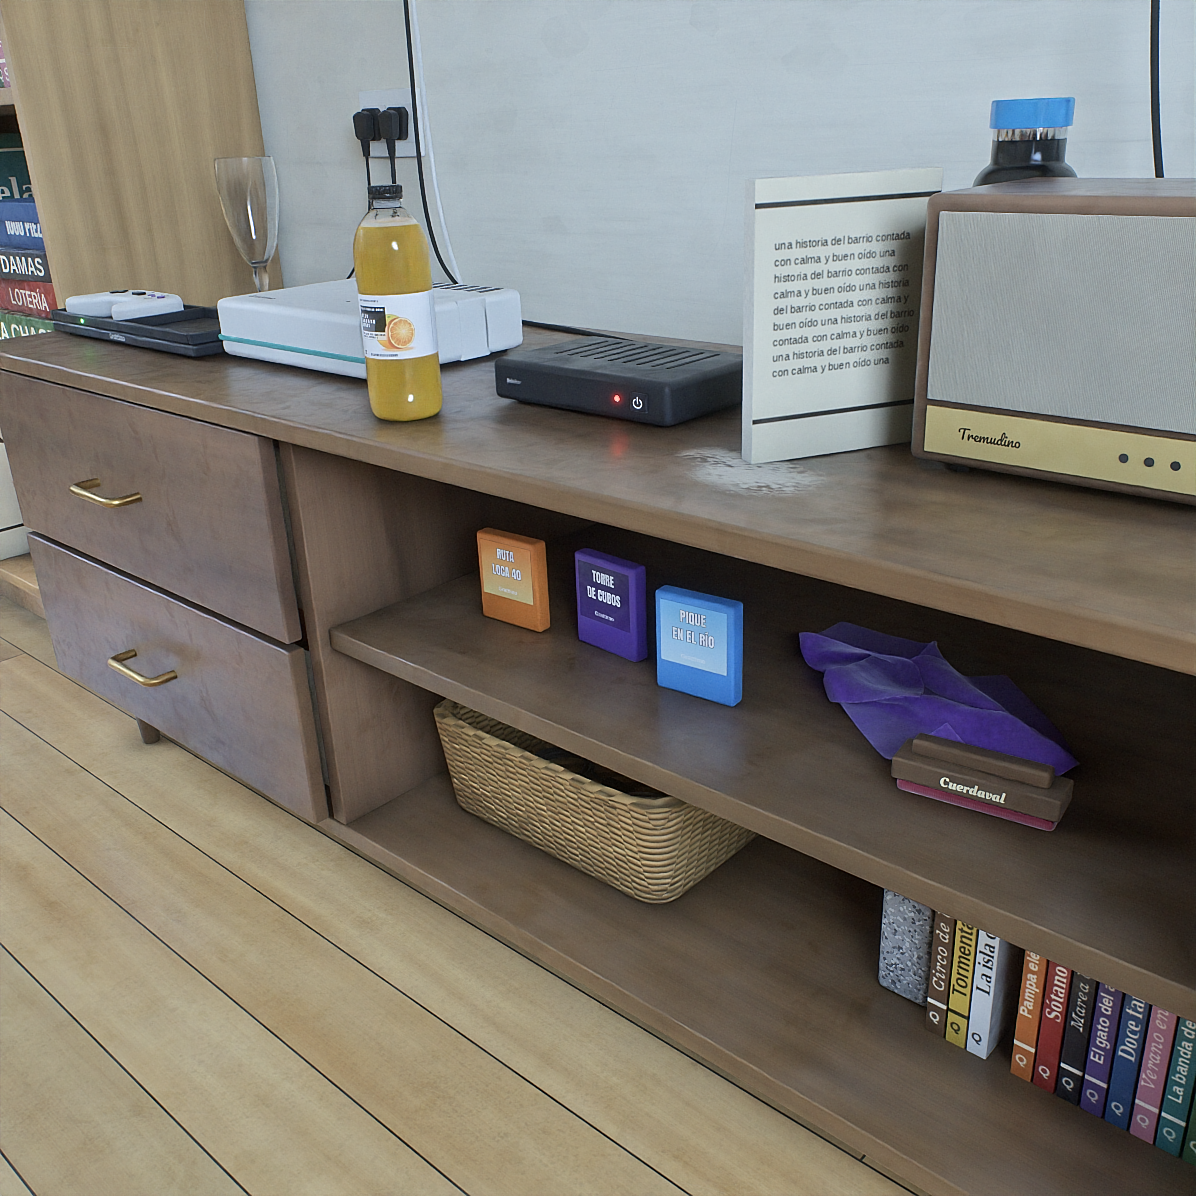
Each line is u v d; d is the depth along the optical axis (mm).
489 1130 947
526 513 1239
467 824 1144
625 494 730
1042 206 650
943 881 694
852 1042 859
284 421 953
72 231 1482
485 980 1112
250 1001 1098
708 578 1156
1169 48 880
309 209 1658
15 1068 1030
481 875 1067
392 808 1176
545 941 978
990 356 694
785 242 728
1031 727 816
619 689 941
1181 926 648
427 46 1402
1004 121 807
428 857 1096
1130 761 810
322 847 1327
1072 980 773
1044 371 675
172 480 1126
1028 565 593
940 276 699
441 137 1434
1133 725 856
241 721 1188
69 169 1462
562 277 1370
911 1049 851
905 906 867
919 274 768
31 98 1411
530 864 1079
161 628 1250
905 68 1020
